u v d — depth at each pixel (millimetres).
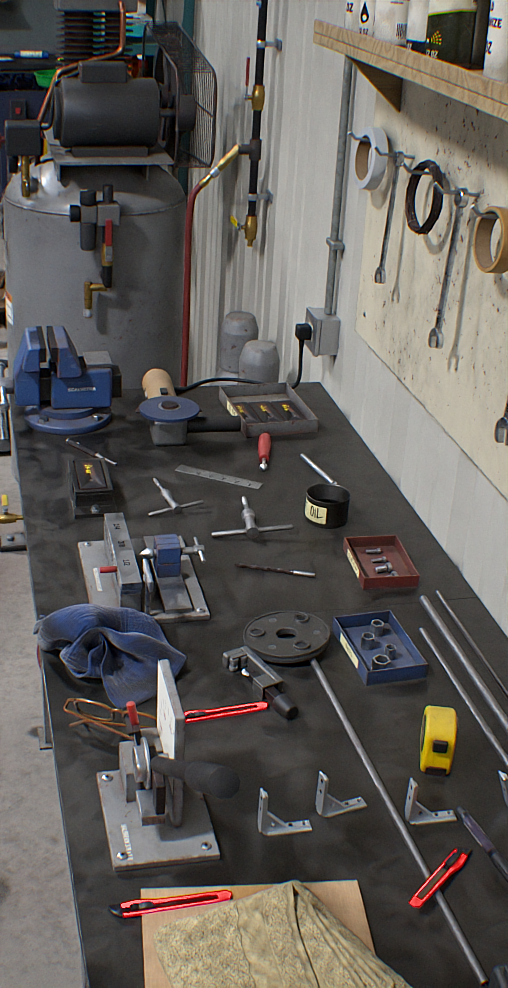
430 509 1997
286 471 2169
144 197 3030
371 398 2258
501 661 1654
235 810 1355
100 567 1699
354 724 1511
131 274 3079
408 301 1946
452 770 1437
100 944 1162
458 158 1704
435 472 1964
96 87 2869
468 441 1741
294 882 1228
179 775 1058
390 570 1853
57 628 1563
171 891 1229
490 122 1588
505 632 1724
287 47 2678
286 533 1958
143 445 2237
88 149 2913
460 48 1532
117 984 1117
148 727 1438
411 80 1522
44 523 1944
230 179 3399
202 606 1726
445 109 1736
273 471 2166
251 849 1298
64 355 2206
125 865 1253
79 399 2278
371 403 2259
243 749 1455
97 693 1541
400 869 1280
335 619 1688
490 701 1550
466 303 1715
